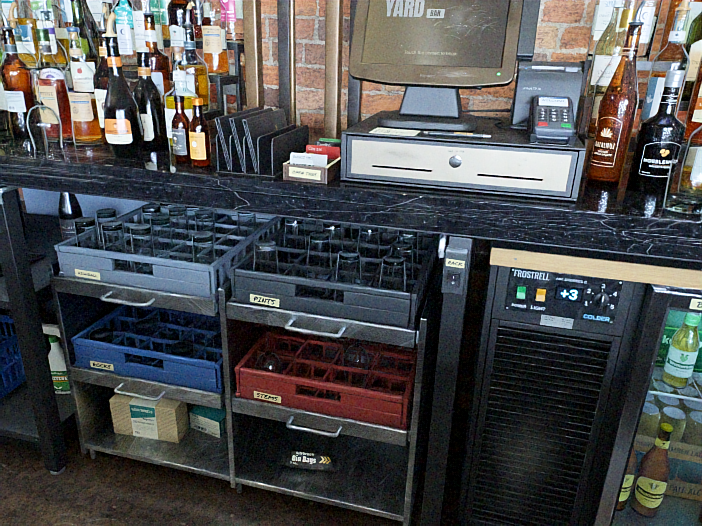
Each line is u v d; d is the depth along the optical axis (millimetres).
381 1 1253
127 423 1869
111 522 1668
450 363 1303
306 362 1663
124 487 1796
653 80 1277
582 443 1451
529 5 1177
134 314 1984
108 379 1695
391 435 1492
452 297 1243
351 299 1398
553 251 1207
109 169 1326
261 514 1709
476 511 1640
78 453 1935
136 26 1674
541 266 1207
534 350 1341
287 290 1438
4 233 1521
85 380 1723
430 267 1674
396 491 1685
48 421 1751
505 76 1178
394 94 1871
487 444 1529
